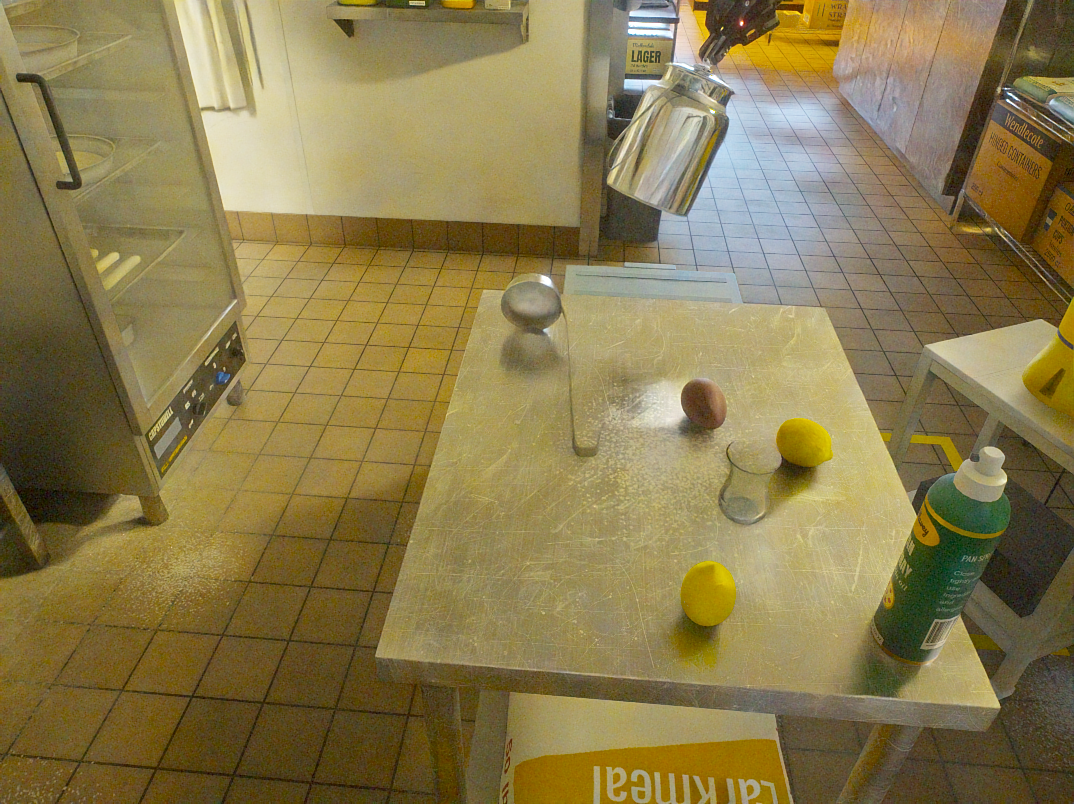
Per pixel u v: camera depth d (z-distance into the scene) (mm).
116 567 1938
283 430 2392
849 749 1577
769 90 5729
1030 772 1544
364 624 1809
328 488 2183
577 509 920
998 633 1571
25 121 1399
